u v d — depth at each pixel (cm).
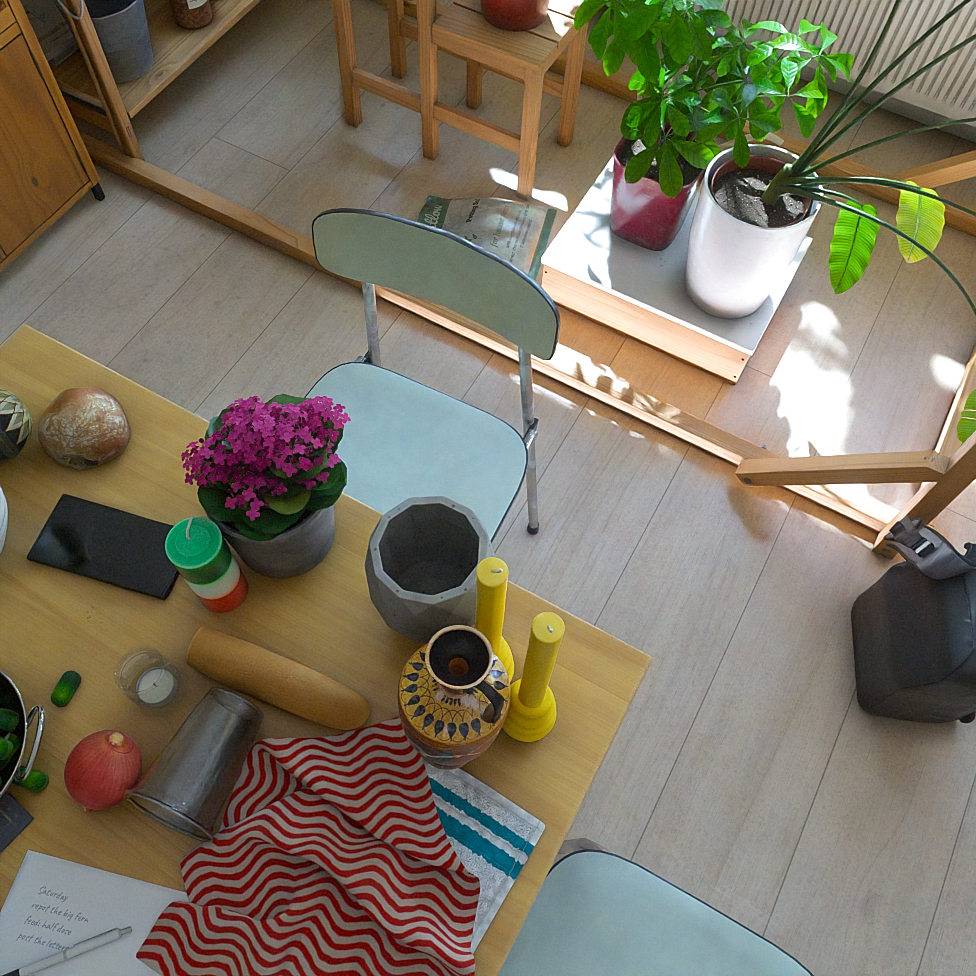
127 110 223.4
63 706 96.0
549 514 191.9
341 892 87.7
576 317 216.7
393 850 88.0
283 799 90.3
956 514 194.1
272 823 87.9
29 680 97.3
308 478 90.1
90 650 99.0
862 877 159.9
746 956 112.0
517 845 90.2
